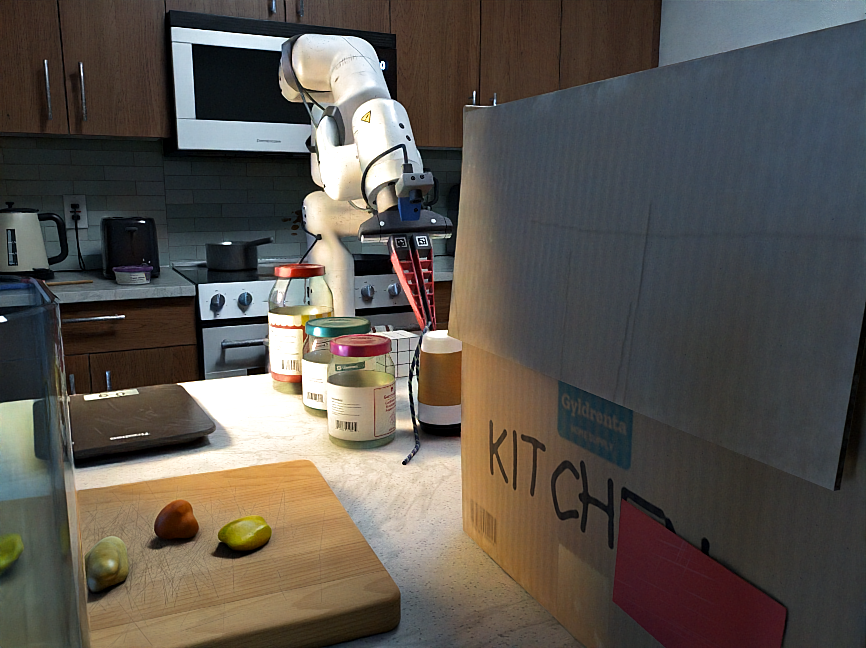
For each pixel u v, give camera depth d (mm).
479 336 473
